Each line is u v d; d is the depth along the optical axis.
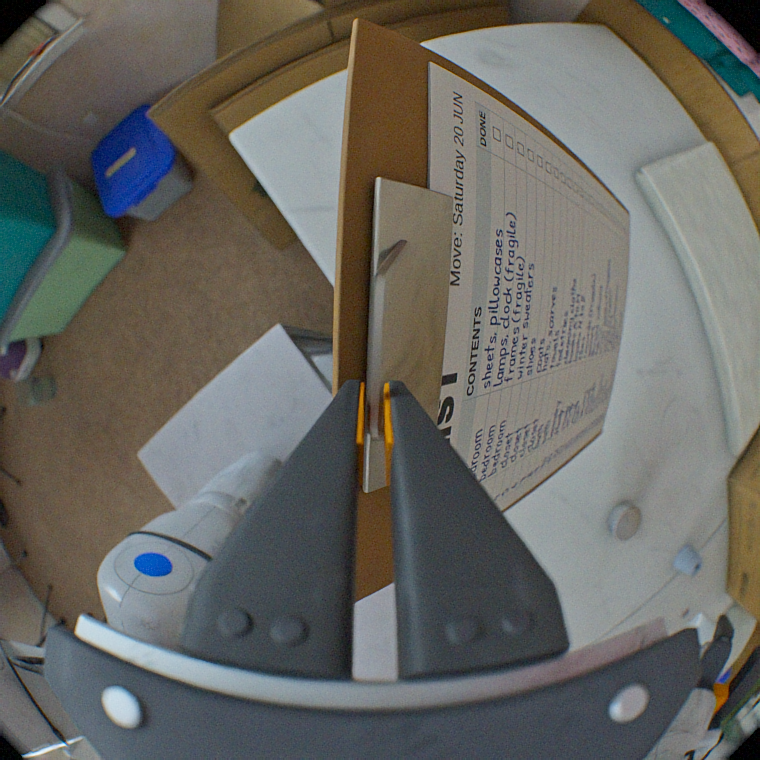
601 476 0.374
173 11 0.429
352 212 0.093
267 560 0.051
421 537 0.057
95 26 0.259
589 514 0.380
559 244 0.167
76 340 1.094
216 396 0.466
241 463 0.424
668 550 0.391
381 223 0.095
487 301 0.138
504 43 0.302
